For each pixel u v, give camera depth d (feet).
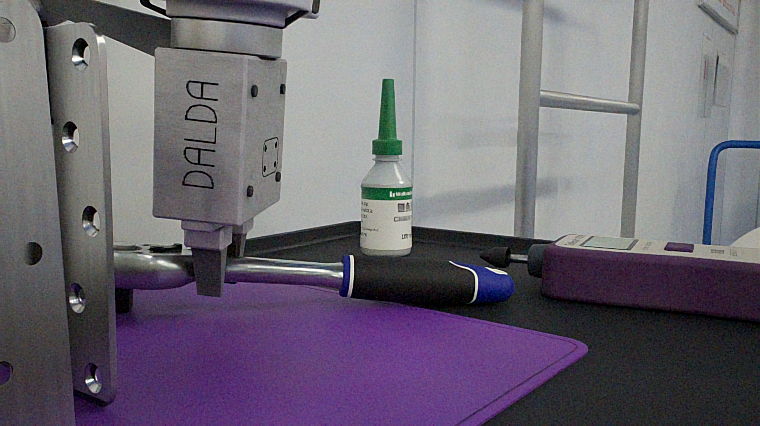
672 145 7.805
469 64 3.598
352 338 1.136
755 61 10.916
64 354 0.648
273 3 1.100
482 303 1.378
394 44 3.003
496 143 3.949
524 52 2.979
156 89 1.118
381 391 0.908
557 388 0.941
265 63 1.189
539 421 0.833
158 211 1.159
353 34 2.755
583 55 5.068
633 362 1.053
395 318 1.260
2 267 0.594
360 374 0.970
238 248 1.328
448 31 3.387
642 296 1.353
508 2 3.931
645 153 6.821
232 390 0.906
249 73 1.110
